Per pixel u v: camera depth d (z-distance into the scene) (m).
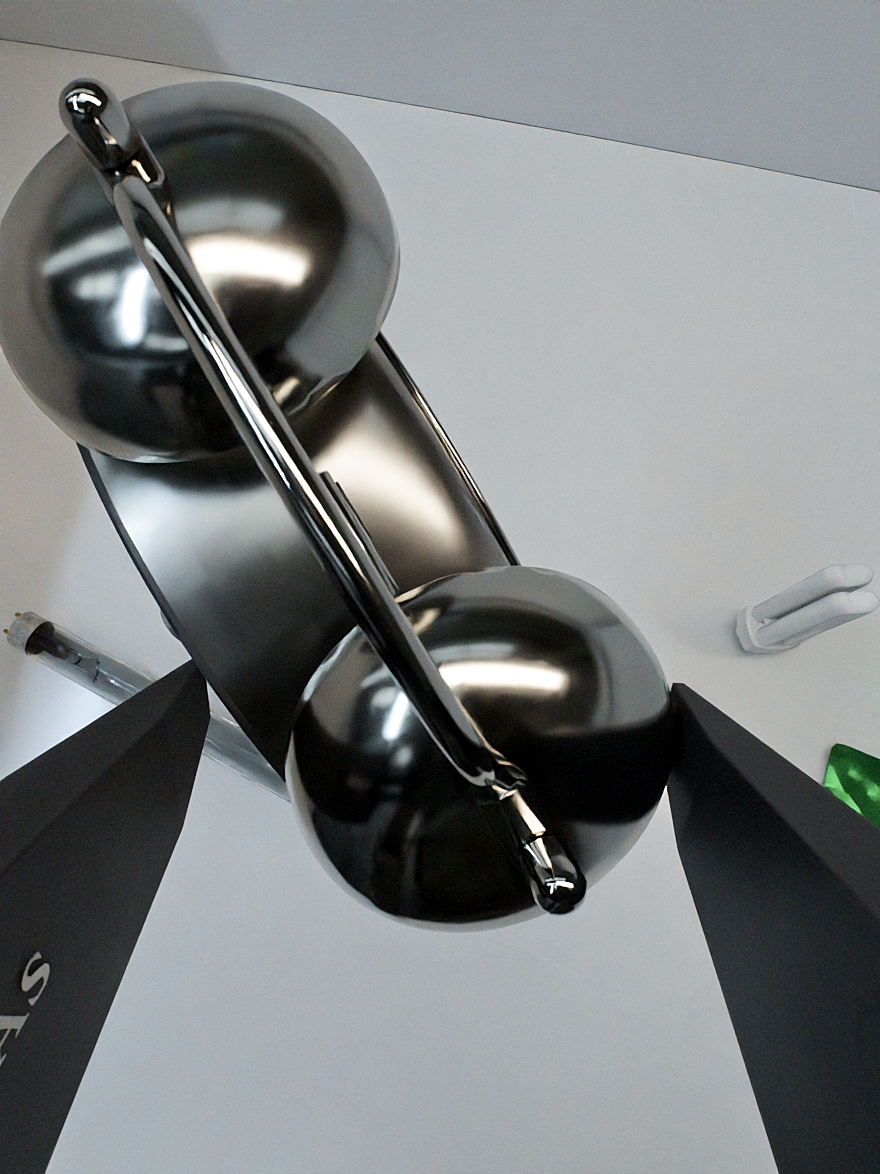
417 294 0.581
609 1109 0.435
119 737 0.080
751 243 0.604
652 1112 0.436
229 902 0.460
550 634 0.082
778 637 0.454
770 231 0.608
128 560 0.517
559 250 0.596
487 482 0.540
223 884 0.463
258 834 0.471
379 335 0.106
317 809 0.084
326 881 0.465
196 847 0.468
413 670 0.055
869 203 0.620
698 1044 0.446
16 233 0.081
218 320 0.053
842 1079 0.065
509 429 0.552
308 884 0.464
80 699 0.490
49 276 0.077
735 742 0.087
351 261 0.081
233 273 0.075
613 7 0.523
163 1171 0.420
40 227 0.079
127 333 0.076
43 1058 0.069
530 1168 0.426
